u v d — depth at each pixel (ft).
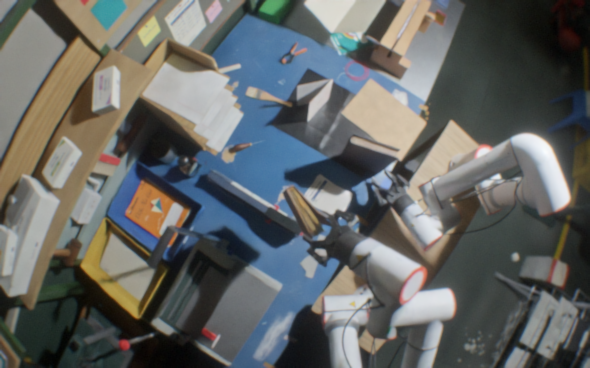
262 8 4.171
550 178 2.072
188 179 3.926
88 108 2.235
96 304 3.897
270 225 3.822
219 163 3.960
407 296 1.781
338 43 4.255
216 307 3.224
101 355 3.386
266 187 3.903
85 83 2.445
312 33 4.300
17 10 1.201
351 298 3.316
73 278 3.695
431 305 1.899
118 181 3.645
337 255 2.169
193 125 2.998
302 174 3.930
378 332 1.936
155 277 3.693
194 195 3.889
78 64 2.103
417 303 1.917
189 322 3.188
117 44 2.558
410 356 1.994
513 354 4.343
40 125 2.013
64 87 2.085
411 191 4.109
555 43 7.202
